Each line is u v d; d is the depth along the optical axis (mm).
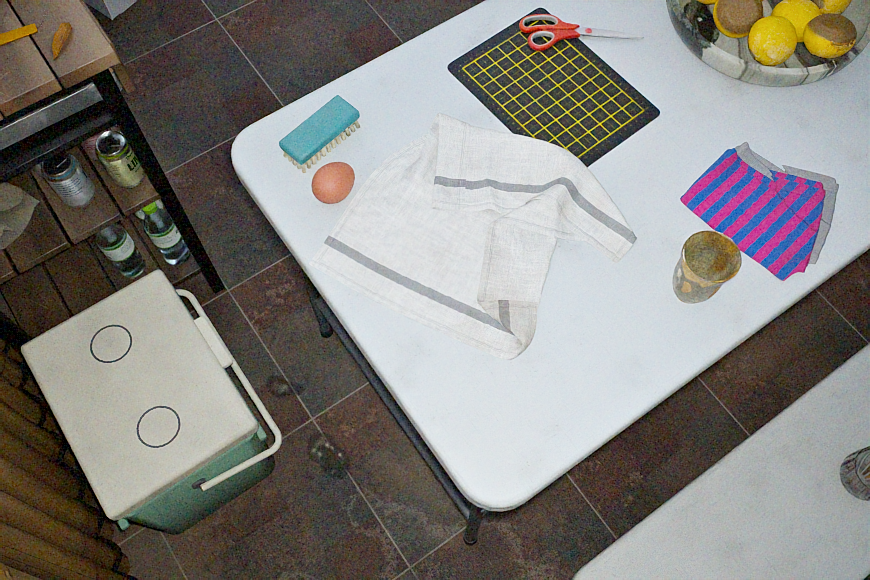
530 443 1103
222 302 2000
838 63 1303
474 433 1108
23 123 1316
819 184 1278
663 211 1263
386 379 1144
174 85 2286
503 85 1362
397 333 1170
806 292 1215
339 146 1309
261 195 1268
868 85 1374
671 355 1160
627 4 1446
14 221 1560
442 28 1418
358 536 1764
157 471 1460
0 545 1149
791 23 1319
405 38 2369
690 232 1247
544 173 1283
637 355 1159
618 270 1218
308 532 1766
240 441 1516
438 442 1103
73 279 1867
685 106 1350
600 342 1167
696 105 1352
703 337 1172
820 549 1337
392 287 1200
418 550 1753
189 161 2177
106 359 1551
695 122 1337
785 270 1206
